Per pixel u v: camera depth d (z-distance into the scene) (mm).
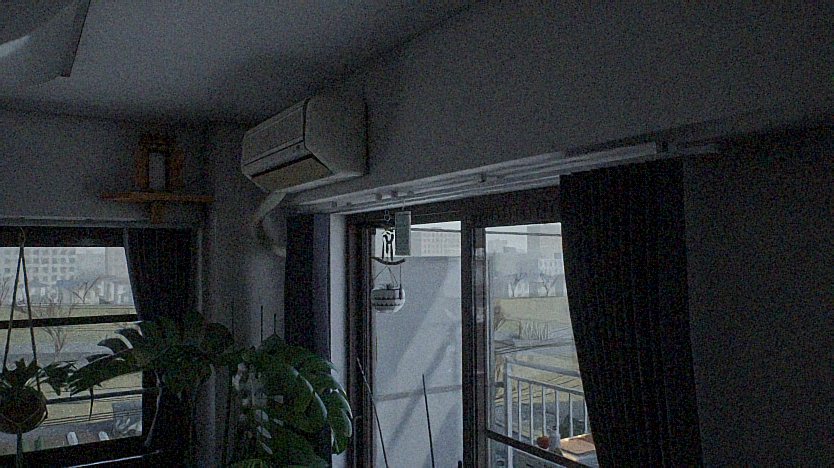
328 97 2005
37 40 1519
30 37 1476
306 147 2010
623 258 1267
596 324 1332
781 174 1175
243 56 2009
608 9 1234
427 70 1782
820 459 1112
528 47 1428
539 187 1823
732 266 1254
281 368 2367
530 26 1423
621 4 1208
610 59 1229
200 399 3130
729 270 1259
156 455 2874
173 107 2679
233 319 2817
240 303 2982
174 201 2913
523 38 1443
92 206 2832
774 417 1181
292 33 1807
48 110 2715
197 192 2914
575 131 1304
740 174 1242
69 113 2774
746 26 999
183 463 2935
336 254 2890
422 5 1613
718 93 1037
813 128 1121
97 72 2169
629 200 1285
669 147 1308
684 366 1189
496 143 1520
